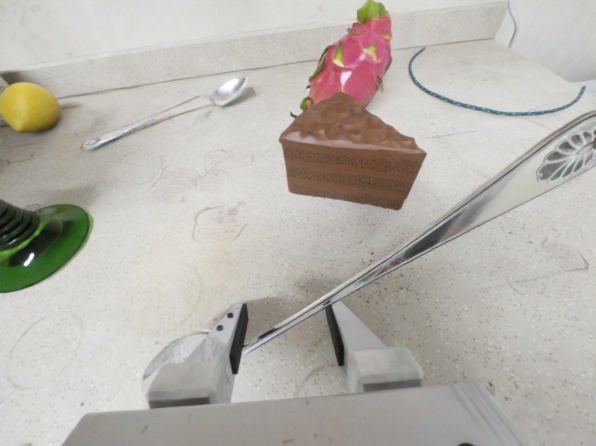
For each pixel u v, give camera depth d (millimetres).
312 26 375
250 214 228
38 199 258
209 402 67
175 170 271
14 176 284
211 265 199
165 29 359
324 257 197
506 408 135
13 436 140
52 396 152
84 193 259
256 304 179
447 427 51
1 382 158
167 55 373
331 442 50
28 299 191
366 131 179
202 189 251
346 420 54
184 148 293
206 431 53
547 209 211
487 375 145
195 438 52
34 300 191
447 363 150
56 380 157
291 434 52
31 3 313
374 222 214
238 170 264
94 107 369
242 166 268
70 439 53
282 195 239
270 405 58
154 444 51
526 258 186
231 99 327
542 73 348
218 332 95
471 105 299
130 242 218
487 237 199
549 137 76
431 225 88
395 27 392
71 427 142
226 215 229
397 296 176
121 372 158
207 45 371
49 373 159
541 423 130
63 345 169
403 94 335
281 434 52
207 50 377
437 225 88
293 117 291
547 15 423
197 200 242
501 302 168
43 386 155
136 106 362
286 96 350
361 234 208
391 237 204
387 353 75
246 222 223
